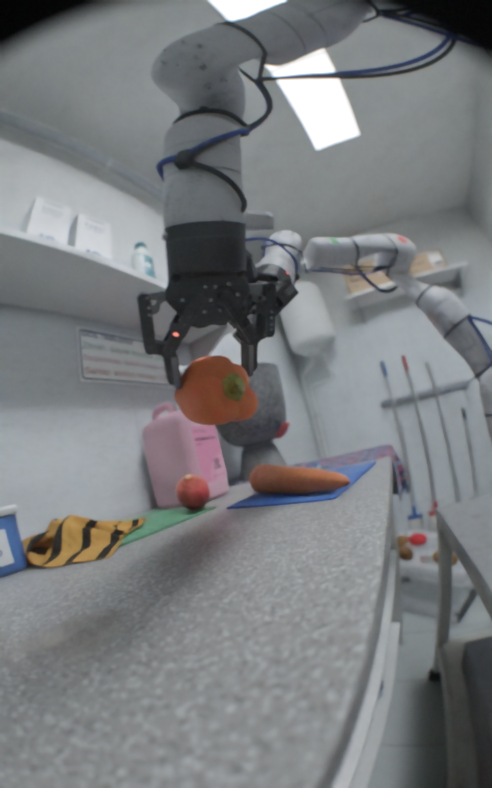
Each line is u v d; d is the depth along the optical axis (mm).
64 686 85
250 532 321
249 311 365
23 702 67
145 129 683
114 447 697
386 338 1840
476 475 1574
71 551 365
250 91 551
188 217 169
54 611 172
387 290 565
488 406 413
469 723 277
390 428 1910
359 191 1292
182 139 125
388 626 516
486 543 374
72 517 416
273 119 734
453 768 187
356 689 71
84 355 654
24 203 467
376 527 225
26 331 513
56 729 56
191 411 284
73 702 75
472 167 797
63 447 571
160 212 1073
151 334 237
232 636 125
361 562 171
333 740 50
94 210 714
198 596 181
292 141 890
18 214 457
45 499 507
